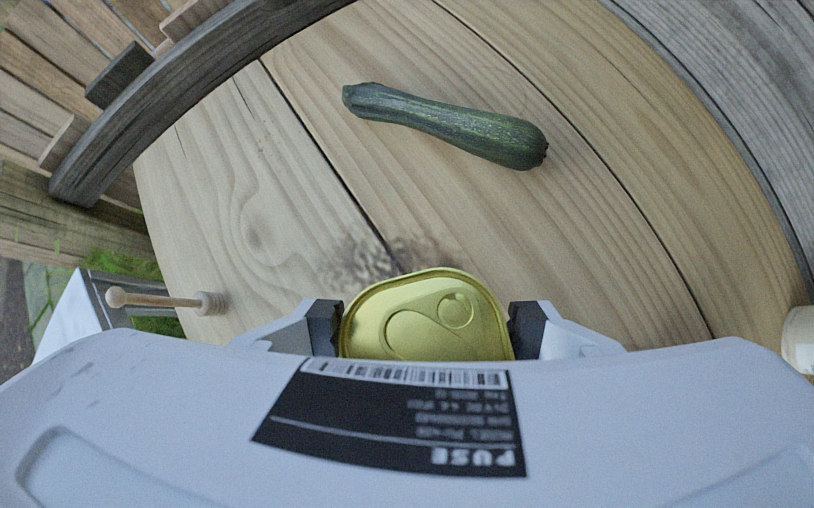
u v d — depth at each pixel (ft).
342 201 0.785
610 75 0.791
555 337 0.291
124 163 0.951
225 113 0.885
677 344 0.633
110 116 0.766
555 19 0.849
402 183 0.779
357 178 0.793
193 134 0.885
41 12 1.154
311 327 0.327
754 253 0.640
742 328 0.607
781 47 0.367
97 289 0.867
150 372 0.175
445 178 0.771
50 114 1.957
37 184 0.709
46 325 4.107
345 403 0.165
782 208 0.623
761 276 0.623
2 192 0.546
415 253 0.742
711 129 0.727
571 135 0.764
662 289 0.665
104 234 1.095
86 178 0.852
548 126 0.774
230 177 0.834
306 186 0.803
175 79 0.843
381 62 0.860
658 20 0.716
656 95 0.766
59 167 0.765
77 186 0.841
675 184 0.710
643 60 0.795
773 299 0.601
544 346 0.306
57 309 0.807
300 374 0.188
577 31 0.833
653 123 0.750
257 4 0.802
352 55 0.876
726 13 0.471
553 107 0.784
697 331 0.631
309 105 0.853
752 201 0.668
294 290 0.755
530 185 0.749
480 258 0.728
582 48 0.818
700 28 0.591
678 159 0.722
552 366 0.189
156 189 0.863
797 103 0.408
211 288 0.777
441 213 0.756
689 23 0.615
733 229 0.664
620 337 0.658
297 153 0.825
